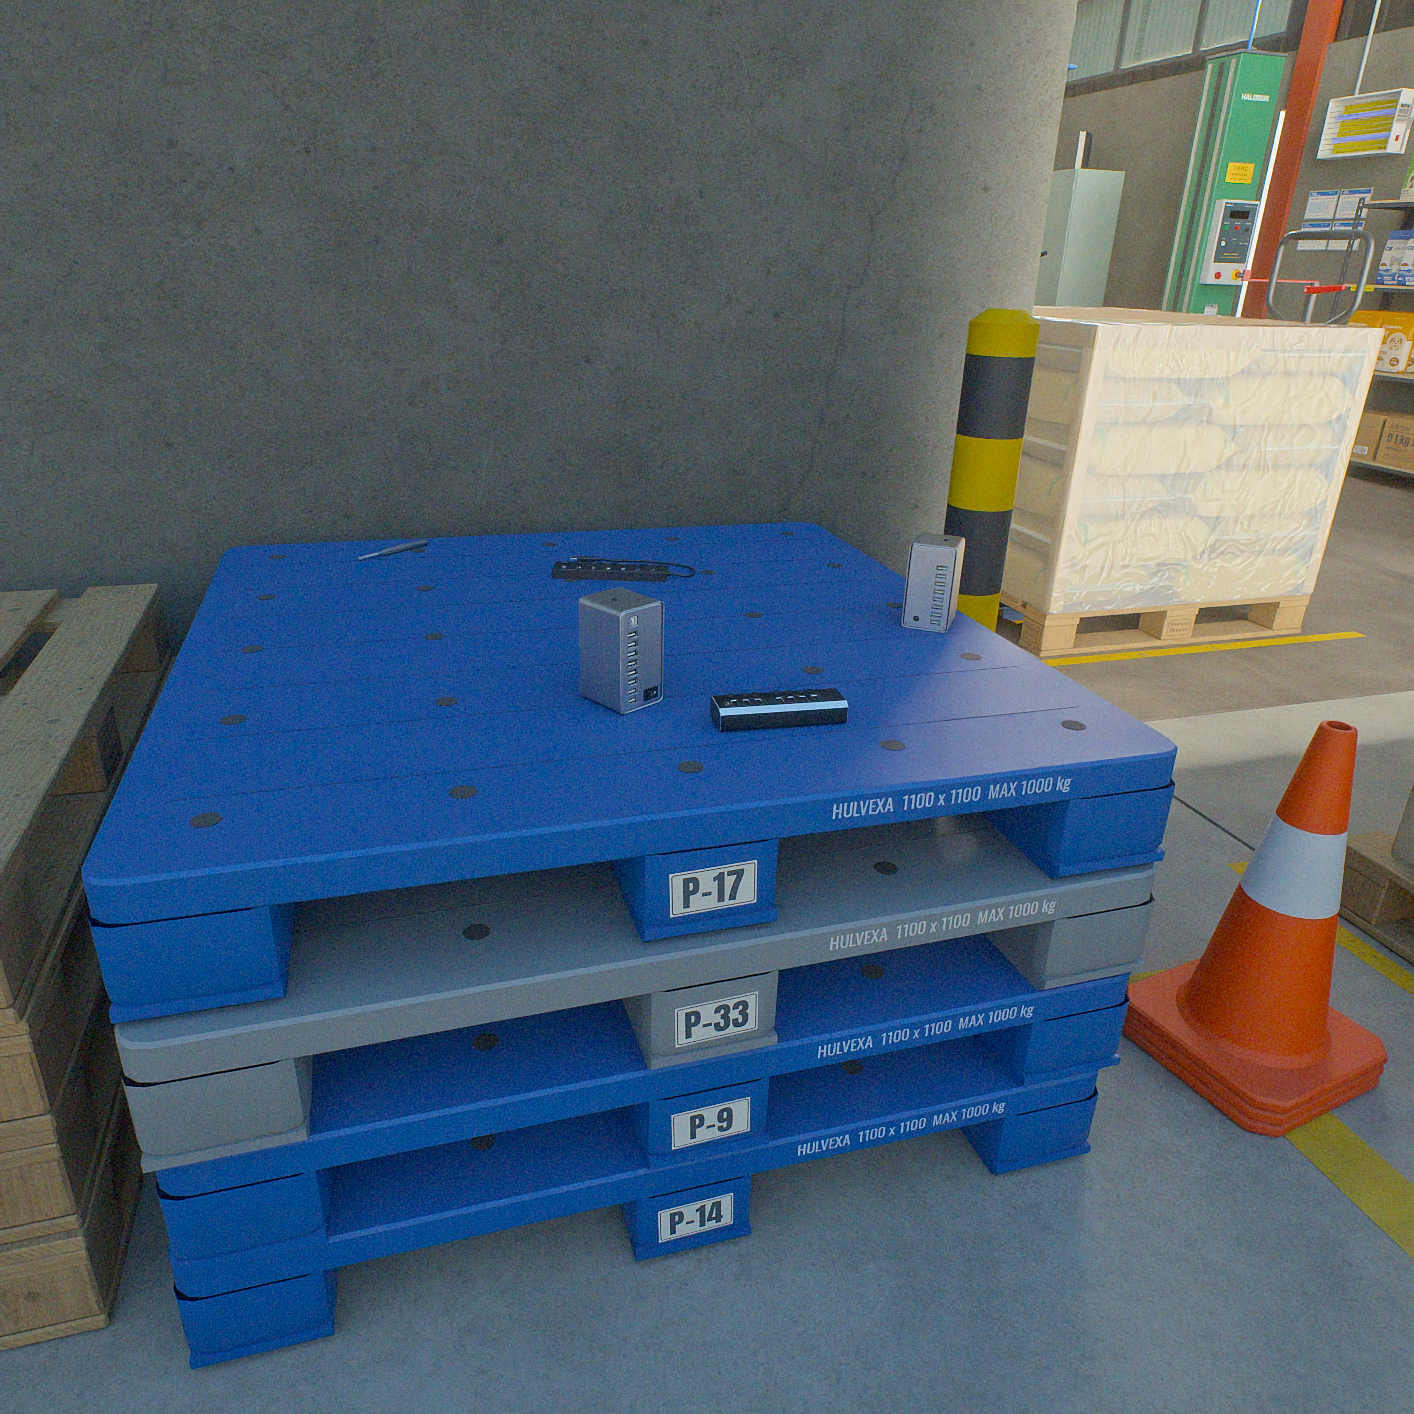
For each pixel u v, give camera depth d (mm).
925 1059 1328
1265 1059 1466
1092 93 8416
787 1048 1133
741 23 1818
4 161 1593
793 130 1912
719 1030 1082
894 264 2065
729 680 1295
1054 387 2970
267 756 1066
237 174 1687
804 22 1847
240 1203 998
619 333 1961
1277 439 3131
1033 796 1102
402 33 1679
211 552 1899
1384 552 4484
